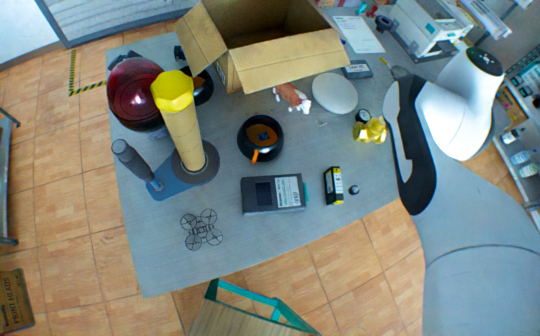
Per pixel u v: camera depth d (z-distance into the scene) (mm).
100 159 1445
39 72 1739
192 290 1160
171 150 594
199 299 1141
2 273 949
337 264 1245
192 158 489
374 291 1173
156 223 517
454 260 140
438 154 210
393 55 799
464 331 100
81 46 1873
